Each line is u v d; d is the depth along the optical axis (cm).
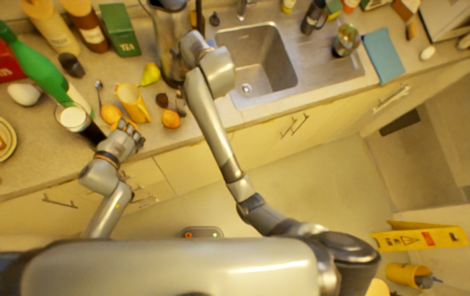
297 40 77.8
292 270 14.2
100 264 11.7
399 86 107.6
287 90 74.4
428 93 136.6
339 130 148.7
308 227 26.1
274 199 168.3
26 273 11.0
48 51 57.2
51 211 78.2
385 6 89.7
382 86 96.7
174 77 60.3
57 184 61.5
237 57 83.5
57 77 43.6
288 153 152.1
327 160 183.5
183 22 46.9
